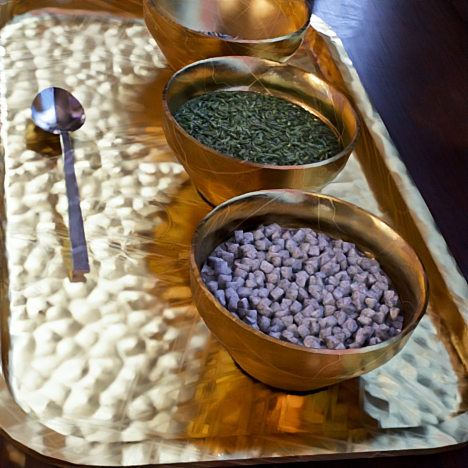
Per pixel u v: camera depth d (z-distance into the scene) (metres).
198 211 0.478
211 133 0.472
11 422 0.346
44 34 0.582
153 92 0.553
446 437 0.373
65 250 0.441
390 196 0.502
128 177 0.489
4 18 0.577
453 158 0.556
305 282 0.397
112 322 0.412
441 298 0.446
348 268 0.410
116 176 0.488
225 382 0.396
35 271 0.428
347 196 0.507
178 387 0.390
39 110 0.510
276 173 0.436
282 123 0.490
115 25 0.604
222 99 0.497
